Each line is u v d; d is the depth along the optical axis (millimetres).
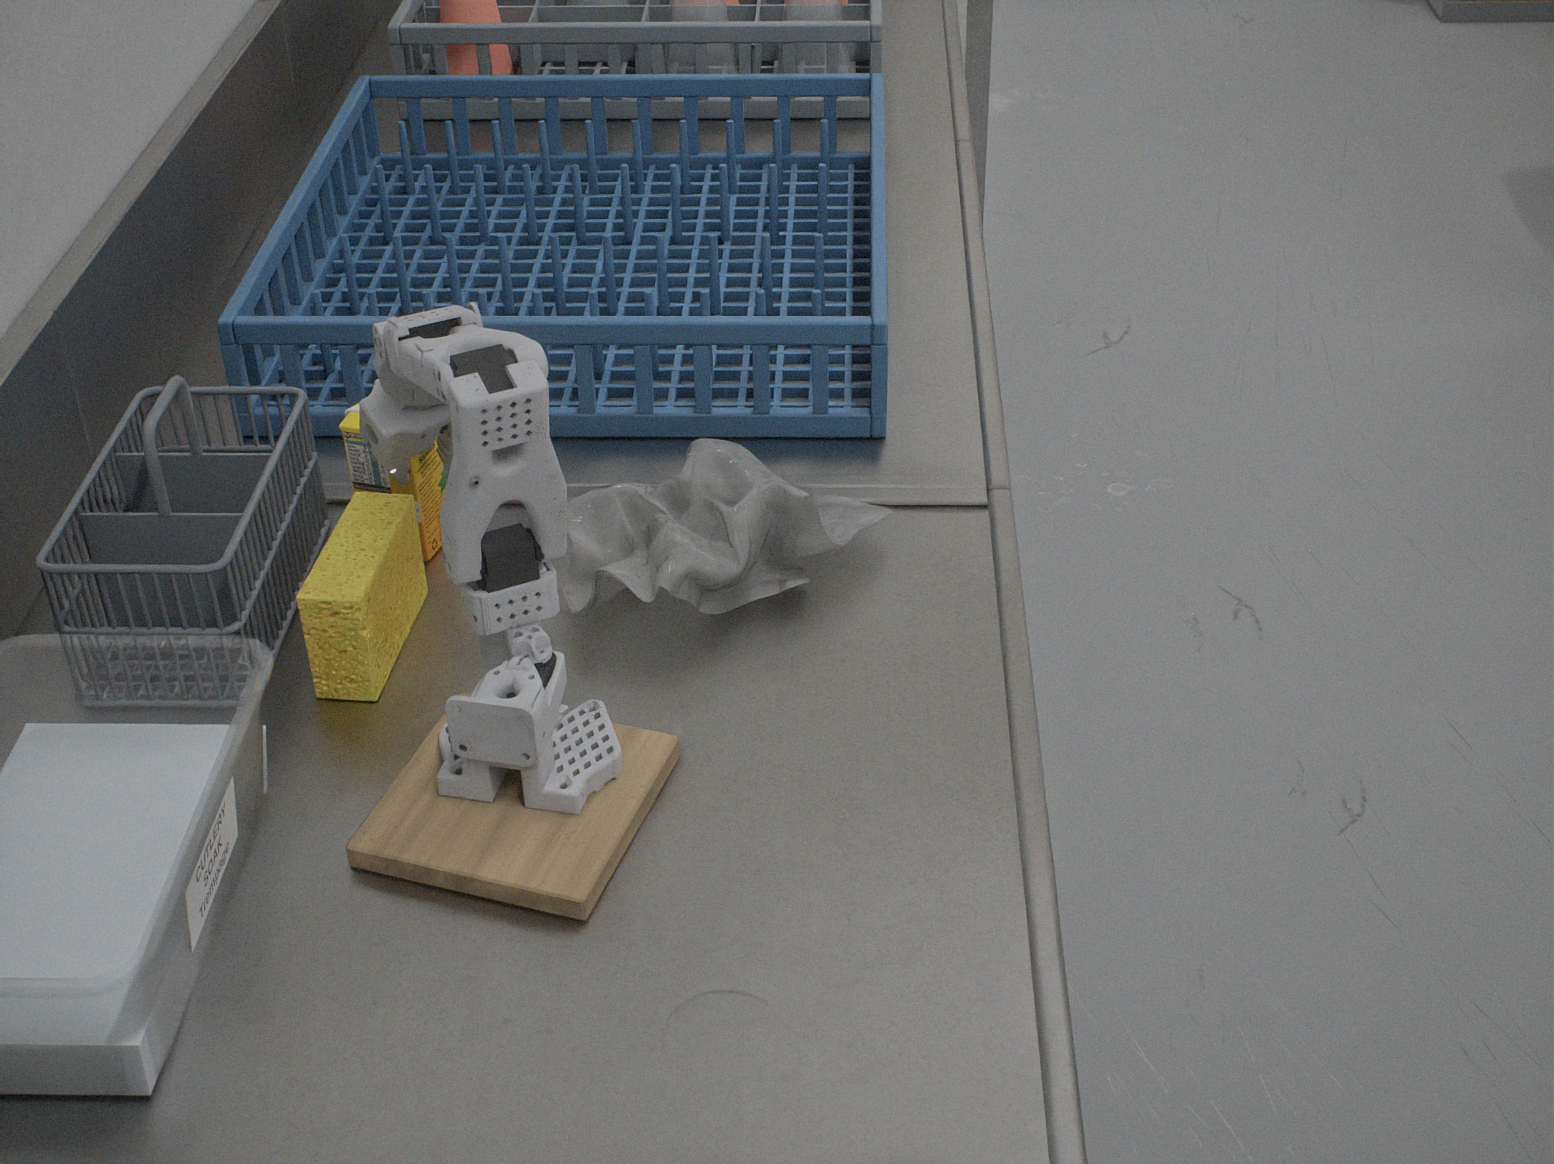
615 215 1787
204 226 1660
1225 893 2349
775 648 1267
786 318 1428
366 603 1196
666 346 1594
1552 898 2333
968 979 1029
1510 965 2246
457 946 1055
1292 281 3662
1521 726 2594
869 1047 993
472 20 1989
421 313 1152
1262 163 4108
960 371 1562
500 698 1089
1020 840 1112
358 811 1145
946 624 1285
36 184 1380
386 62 2148
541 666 1130
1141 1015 2194
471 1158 940
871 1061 985
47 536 1342
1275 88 4449
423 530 1339
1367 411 3268
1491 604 2818
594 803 1122
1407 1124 2065
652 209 1791
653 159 1873
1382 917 2312
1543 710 2620
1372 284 3646
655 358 1531
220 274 1702
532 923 1068
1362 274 3681
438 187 1845
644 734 1172
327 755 1187
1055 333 3511
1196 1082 2115
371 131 1866
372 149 1877
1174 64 4582
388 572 1236
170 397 1227
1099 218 3902
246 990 1032
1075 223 3885
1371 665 2706
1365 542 2952
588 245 1763
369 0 2212
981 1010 1011
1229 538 2967
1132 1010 2200
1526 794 2484
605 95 1837
